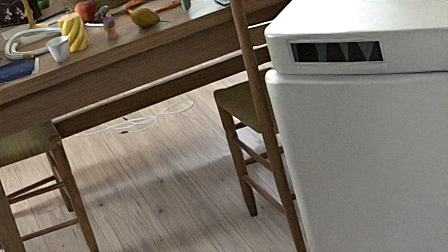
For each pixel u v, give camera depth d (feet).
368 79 7.099
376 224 7.618
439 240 7.425
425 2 7.217
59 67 10.341
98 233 12.595
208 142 14.010
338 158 7.505
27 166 14.886
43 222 13.226
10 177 14.709
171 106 15.390
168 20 10.726
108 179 13.821
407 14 7.102
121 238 12.341
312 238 8.037
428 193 7.276
